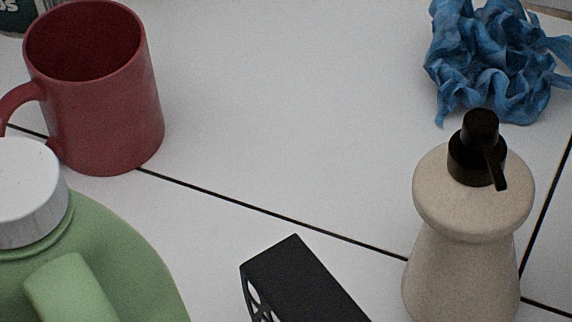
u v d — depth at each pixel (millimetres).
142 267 478
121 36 793
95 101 737
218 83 851
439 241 643
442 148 636
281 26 887
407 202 772
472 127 583
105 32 795
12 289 422
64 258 423
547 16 879
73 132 763
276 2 904
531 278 729
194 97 843
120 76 731
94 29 793
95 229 440
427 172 625
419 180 626
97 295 422
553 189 775
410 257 692
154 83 780
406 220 762
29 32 755
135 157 792
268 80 851
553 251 742
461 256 640
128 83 741
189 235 763
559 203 766
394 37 873
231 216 772
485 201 606
